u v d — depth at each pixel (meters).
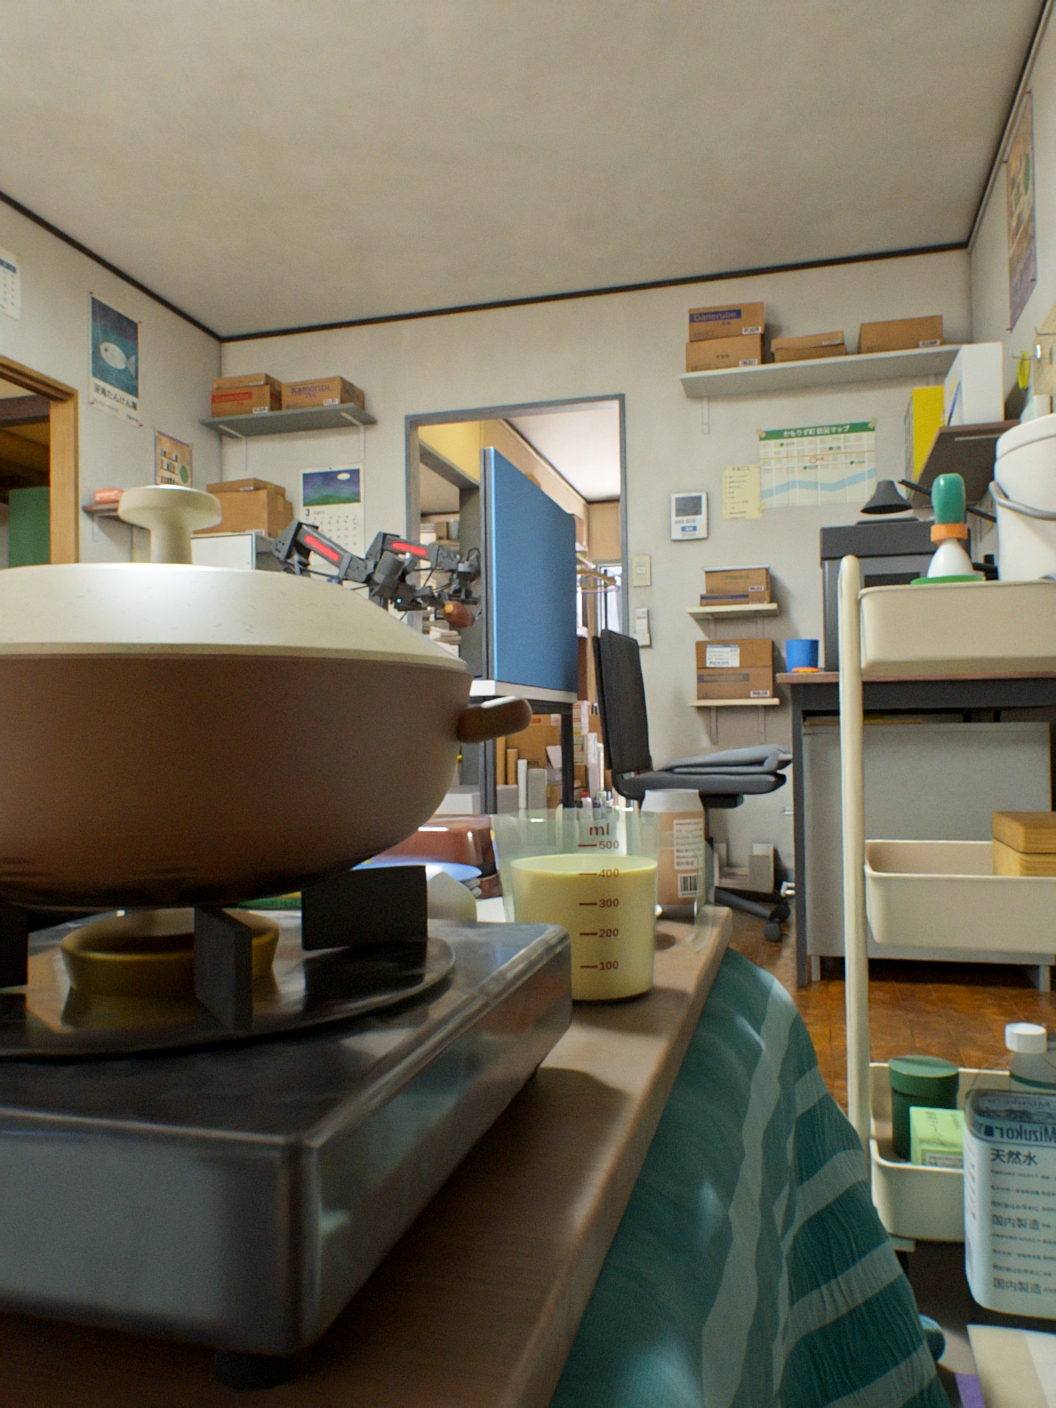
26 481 4.782
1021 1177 0.908
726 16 2.545
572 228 3.606
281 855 0.321
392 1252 0.311
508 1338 0.266
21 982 0.364
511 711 0.380
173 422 4.203
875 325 3.622
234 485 4.178
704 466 3.994
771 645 3.710
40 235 3.490
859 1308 0.783
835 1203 0.811
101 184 3.275
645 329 4.062
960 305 3.759
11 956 0.362
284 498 4.310
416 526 4.356
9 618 0.295
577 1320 0.307
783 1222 0.735
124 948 0.356
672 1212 0.418
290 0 2.467
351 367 4.392
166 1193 0.238
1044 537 1.041
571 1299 0.300
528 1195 0.348
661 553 4.032
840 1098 1.655
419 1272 0.300
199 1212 0.236
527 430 6.014
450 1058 0.321
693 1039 0.614
